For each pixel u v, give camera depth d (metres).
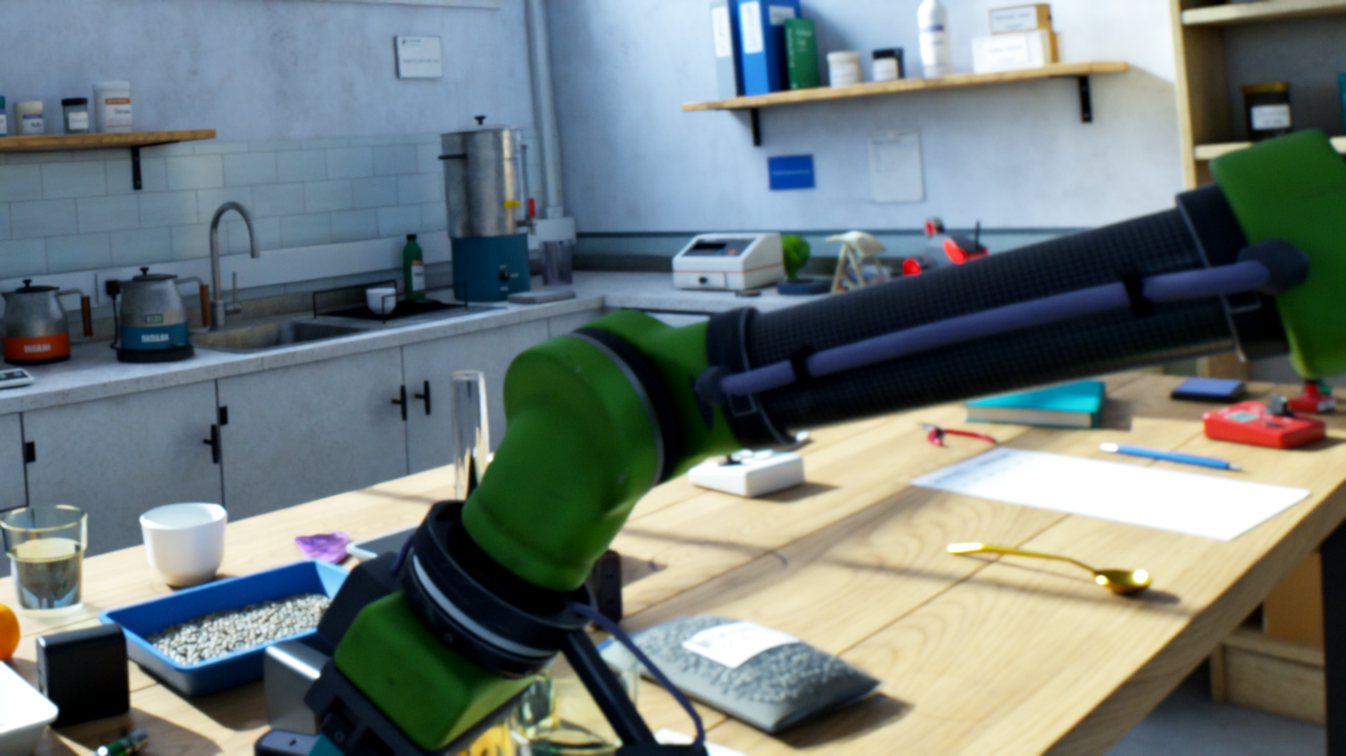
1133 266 0.271
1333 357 0.245
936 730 0.687
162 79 3.355
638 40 3.884
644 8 3.856
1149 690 0.741
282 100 3.569
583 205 4.116
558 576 0.383
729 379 0.337
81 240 3.181
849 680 0.734
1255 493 1.039
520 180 3.426
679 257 3.303
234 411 2.687
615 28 3.963
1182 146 2.292
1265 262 0.243
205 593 1.000
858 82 3.082
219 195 3.418
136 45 3.319
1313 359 0.247
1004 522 1.048
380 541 1.103
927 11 2.898
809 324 0.332
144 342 2.732
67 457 2.465
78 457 2.478
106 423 2.517
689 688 0.765
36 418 2.435
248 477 2.696
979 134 2.944
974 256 2.533
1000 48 2.727
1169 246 0.270
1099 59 2.687
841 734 0.698
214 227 3.253
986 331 0.291
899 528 1.066
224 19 3.478
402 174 3.789
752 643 0.773
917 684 0.751
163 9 3.372
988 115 2.922
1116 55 2.654
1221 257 0.258
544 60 4.140
